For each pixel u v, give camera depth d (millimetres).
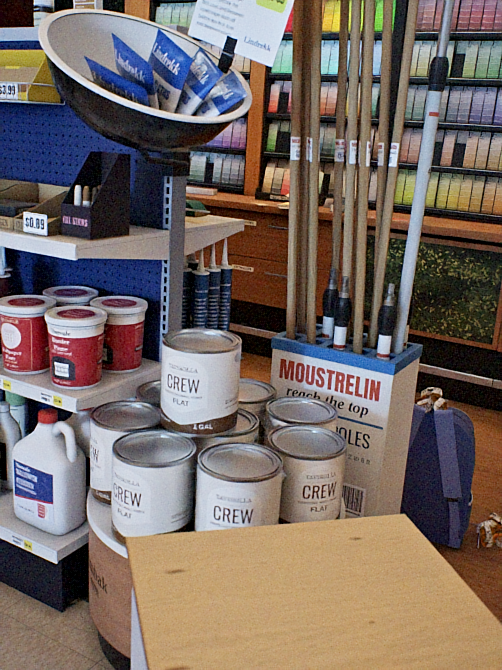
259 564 1030
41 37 1396
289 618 920
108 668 1613
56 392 1716
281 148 3918
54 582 1773
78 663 1622
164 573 996
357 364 1802
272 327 3806
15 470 1806
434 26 3393
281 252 3654
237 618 914
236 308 3895
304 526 1136
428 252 3276
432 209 3552
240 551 1059
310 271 1844
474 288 3204
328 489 1514
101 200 1647
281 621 914
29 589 1829
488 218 3425
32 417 2286
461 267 3214
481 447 2896
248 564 1029
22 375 1811
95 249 1645
